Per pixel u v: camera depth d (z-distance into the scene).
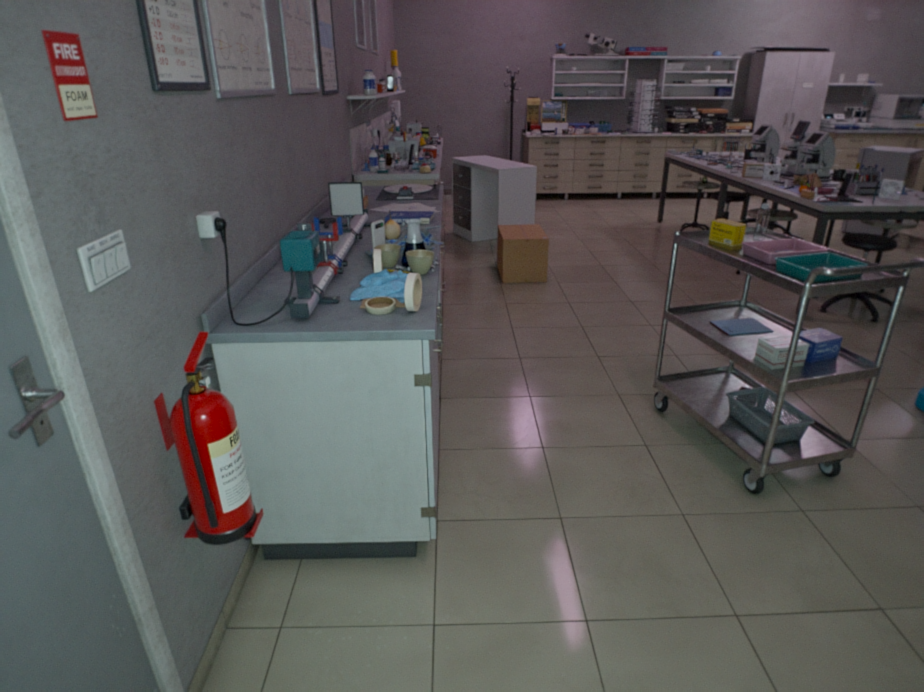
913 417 2.766
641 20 7.530
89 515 1.103
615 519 2.153
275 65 2.347
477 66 7.720
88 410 1.083
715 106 7.976
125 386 1.235
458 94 7.857
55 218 1.019
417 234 2.125
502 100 7.899
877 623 1.713
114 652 1.169
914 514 2.144
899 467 2.409
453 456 2.529
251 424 1.741
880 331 3.721
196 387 1.345
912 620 1.718
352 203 2.457
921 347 3.491
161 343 1.394
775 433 2.097
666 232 6.189
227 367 1.663
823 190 4.053
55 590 1.000
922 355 3.389
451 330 3.806
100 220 1.154
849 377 2.079
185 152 1.535
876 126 7.882
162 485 1.384
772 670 1.584
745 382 2.793
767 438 2.118
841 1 7.466
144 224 1.323
